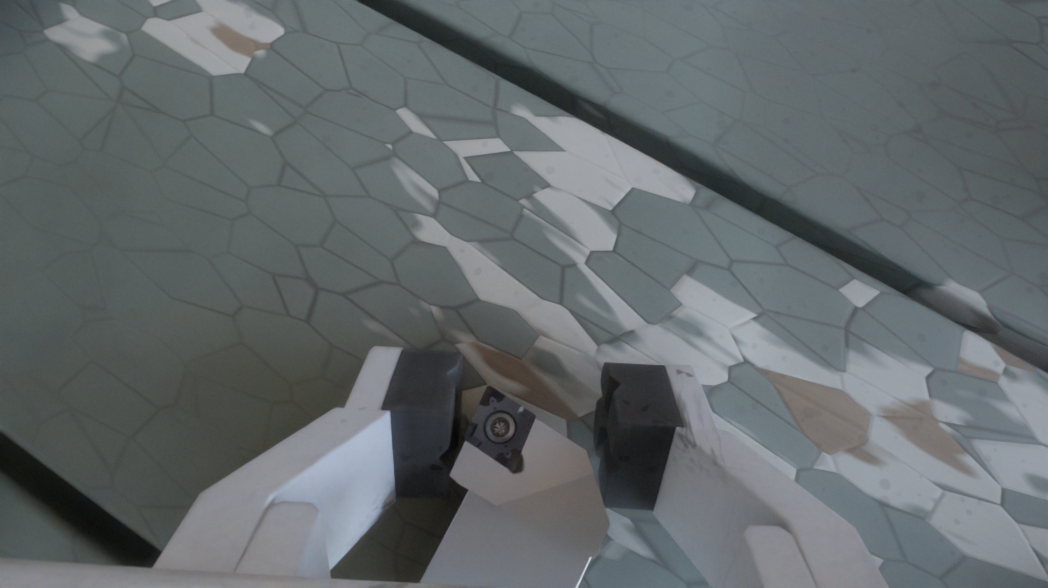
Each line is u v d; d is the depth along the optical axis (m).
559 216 0.115
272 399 0.104
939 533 0.100
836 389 0.107
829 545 0.062
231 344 0.107
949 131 0.122
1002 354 0.109
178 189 0.115
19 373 0.105
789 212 0.119
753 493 0.068
